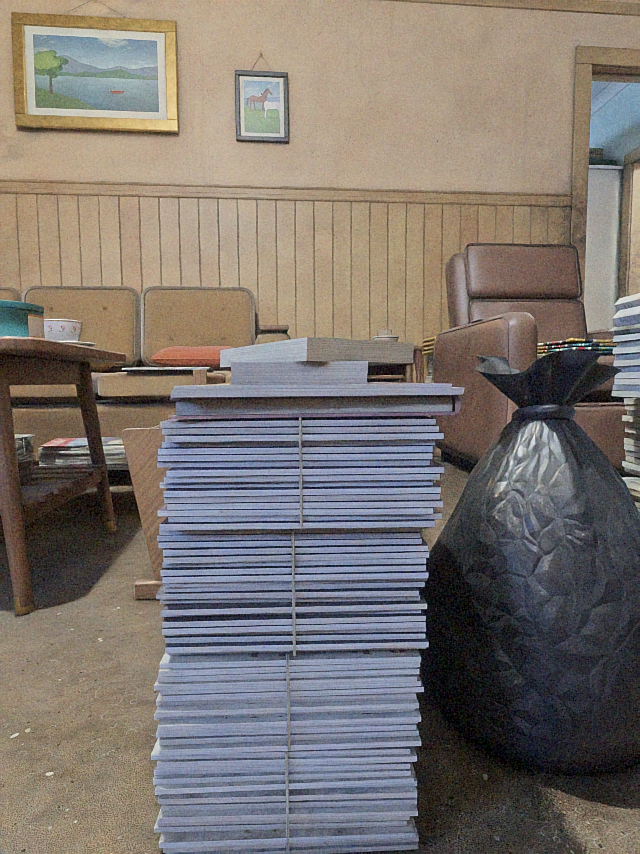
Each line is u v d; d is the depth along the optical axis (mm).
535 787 479
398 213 2711
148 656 713
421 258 2741
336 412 381
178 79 2566
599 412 1645
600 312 4188
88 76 2509
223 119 2601
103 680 656
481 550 505
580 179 2781
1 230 2535
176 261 2625
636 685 456
